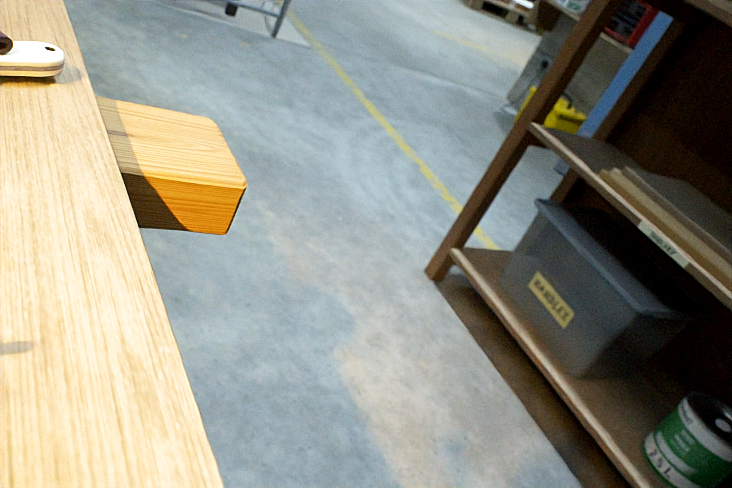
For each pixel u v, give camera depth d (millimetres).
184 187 419
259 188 1865
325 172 2133
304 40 3186
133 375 237
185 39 2533
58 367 226
